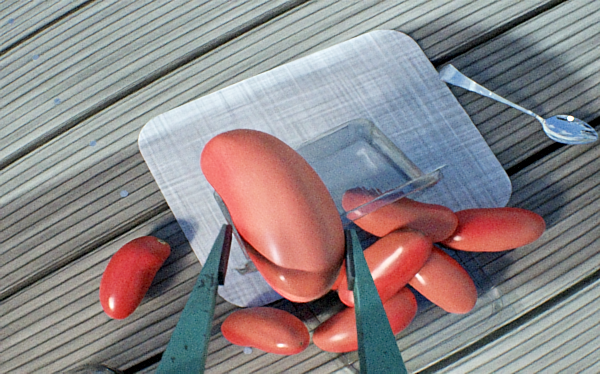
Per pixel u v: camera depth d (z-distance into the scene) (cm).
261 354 47.8
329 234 21.9
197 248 49.6
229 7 53.5
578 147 48.2
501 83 49.8
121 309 45.9
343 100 50.6
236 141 23.2
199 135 51.3
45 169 52.4
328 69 51.2
